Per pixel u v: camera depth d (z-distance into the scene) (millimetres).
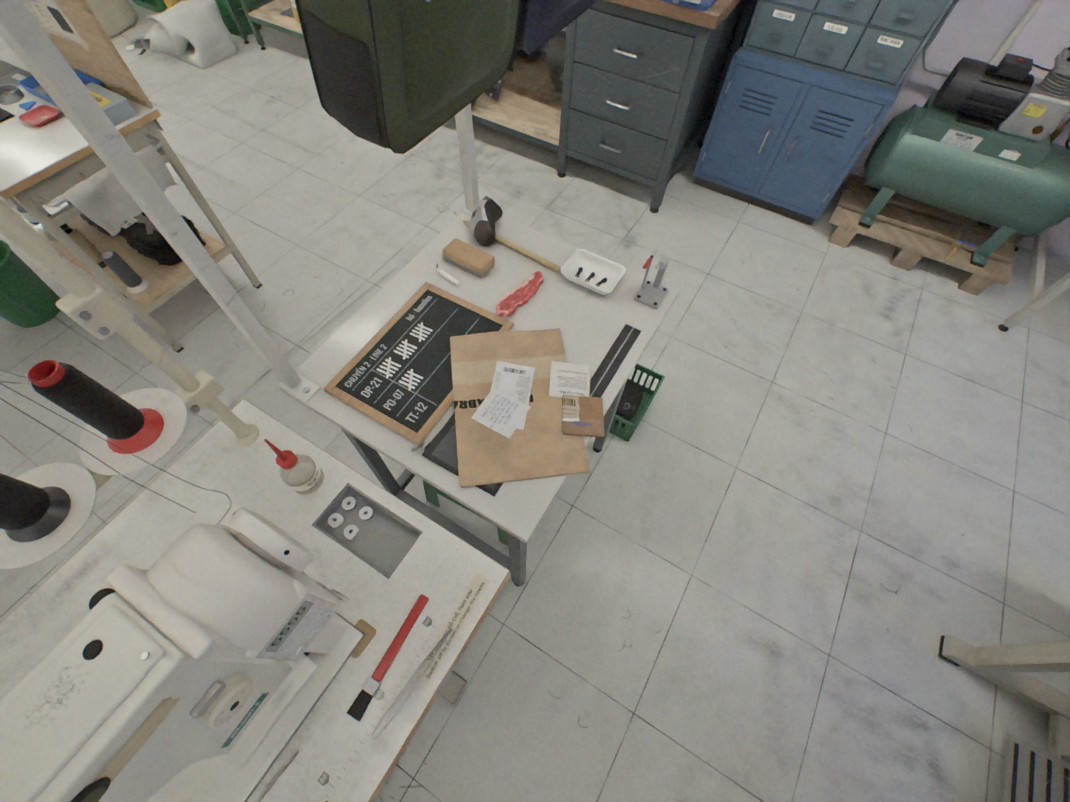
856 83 1777
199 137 2528
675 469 1595
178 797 562
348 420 823
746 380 1781
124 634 407
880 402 1739
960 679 1292
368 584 687
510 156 2478
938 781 1179
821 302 1986
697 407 1719
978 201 1808
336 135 2554
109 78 1370
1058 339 1901
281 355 790
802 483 1575
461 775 1173
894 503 1544
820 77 1796
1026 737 1228
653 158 2060
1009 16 1696
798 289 2022
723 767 1188
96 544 711
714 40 1864
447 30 532
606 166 2210
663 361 1821
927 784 1176
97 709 379
